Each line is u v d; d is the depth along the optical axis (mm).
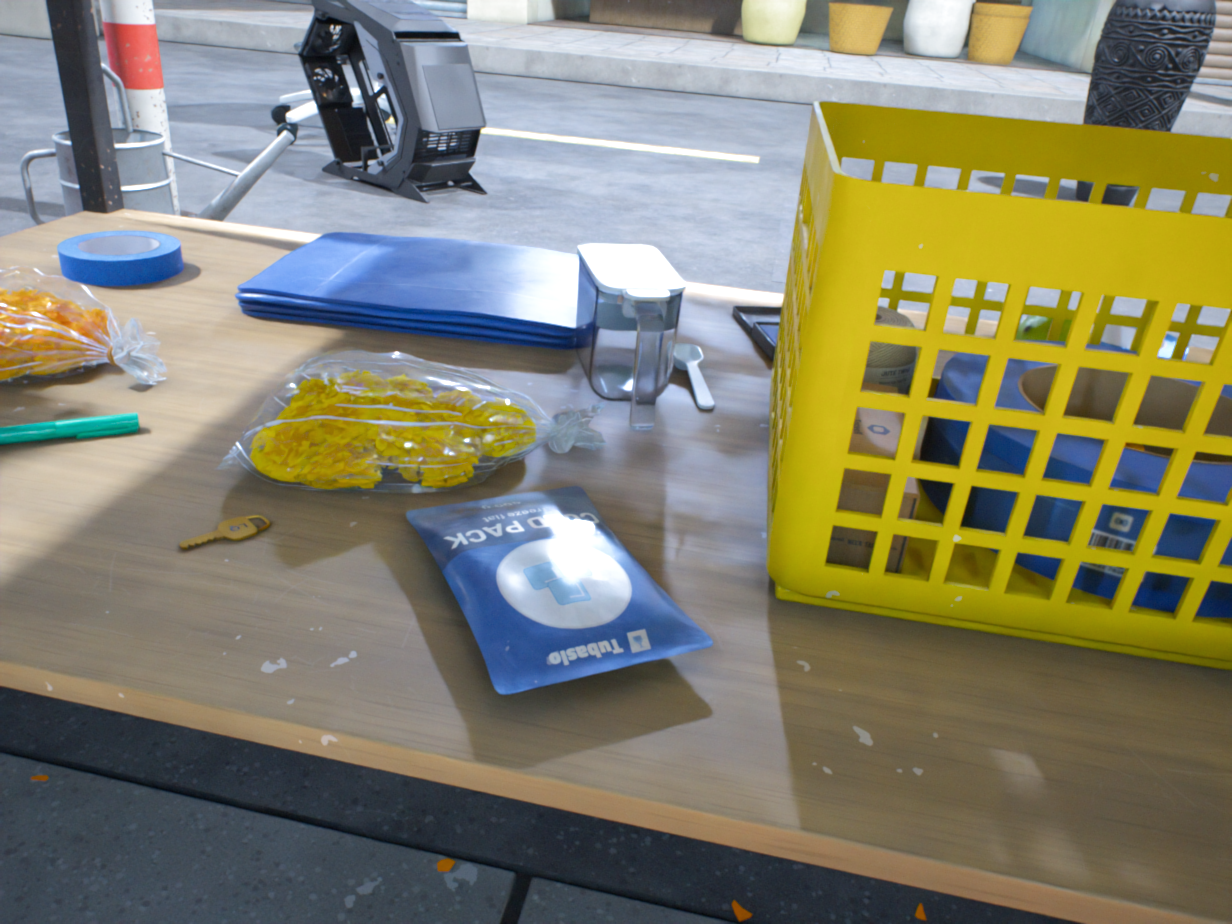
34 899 573
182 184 2256
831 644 524
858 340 468
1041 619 523
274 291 906
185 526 583
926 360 467
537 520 570
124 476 631
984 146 721
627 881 615
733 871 627
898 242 443
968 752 456
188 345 842
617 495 656
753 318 1011
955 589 524
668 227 2217
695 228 2226
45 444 663
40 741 685
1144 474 537
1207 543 488
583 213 2283
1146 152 704
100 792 648
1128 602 509
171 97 3452
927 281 1952
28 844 607
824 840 405
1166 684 513
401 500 629
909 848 402
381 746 436
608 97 4390
